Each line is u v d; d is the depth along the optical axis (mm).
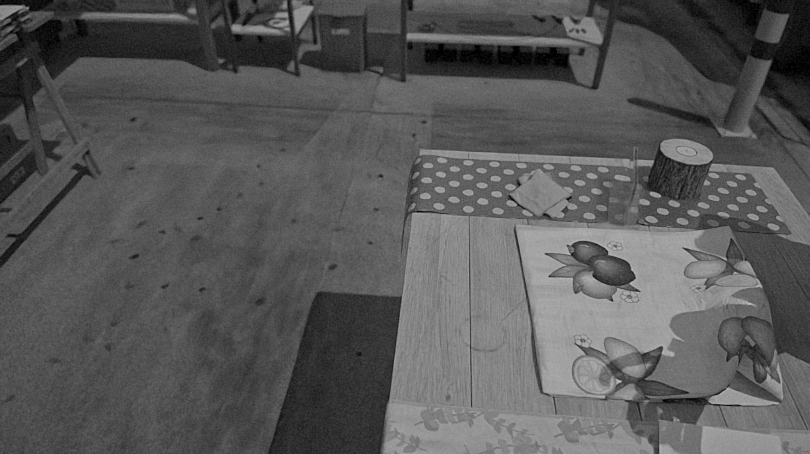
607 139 2870
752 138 2895
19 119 2965
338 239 2224
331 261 2122
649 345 864
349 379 1708
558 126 2974
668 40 3973
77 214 2329
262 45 3799
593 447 742
